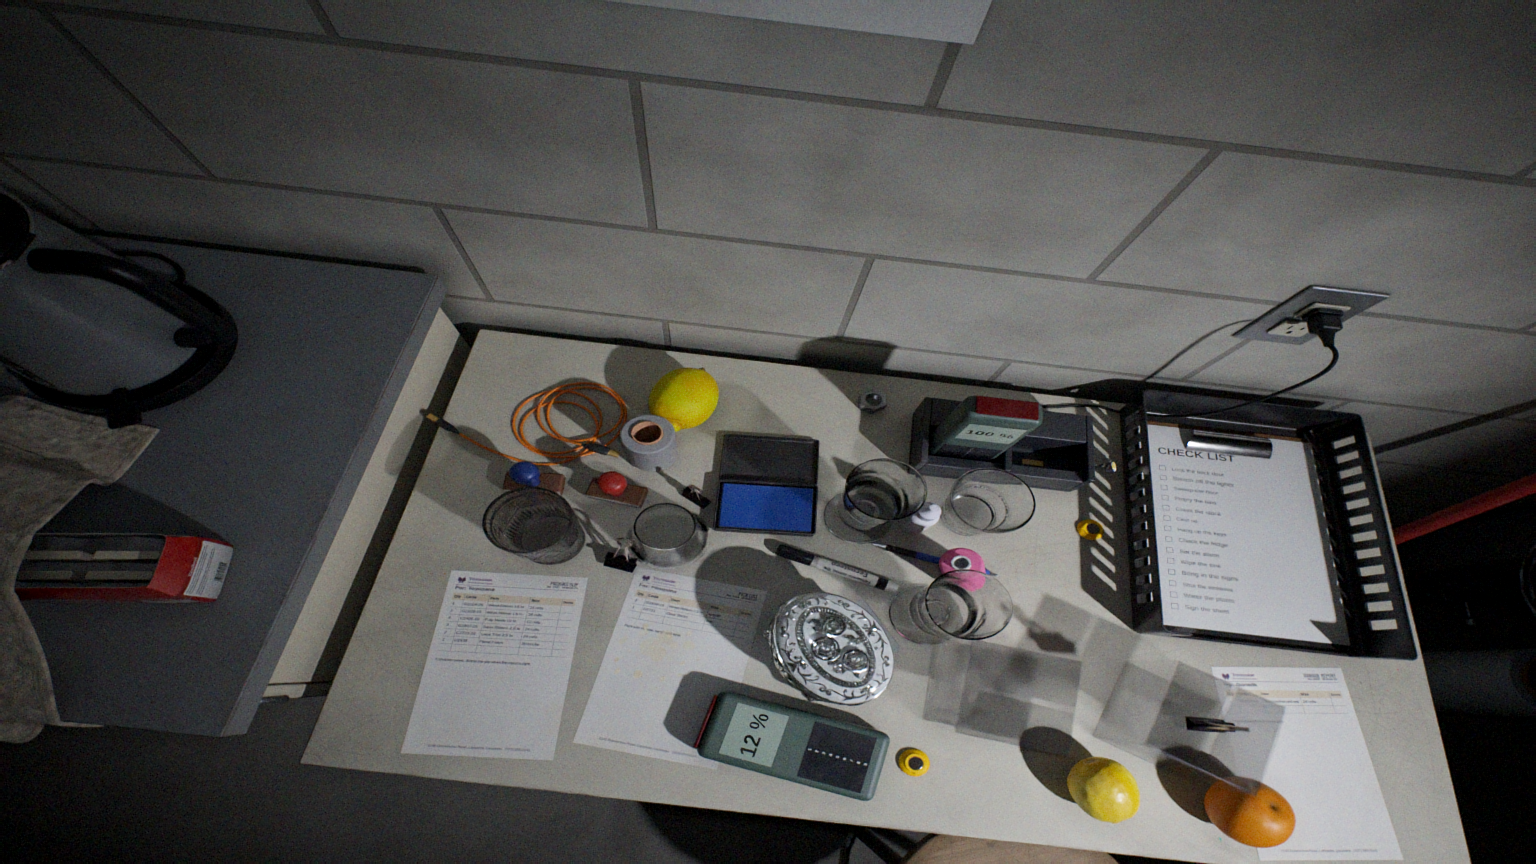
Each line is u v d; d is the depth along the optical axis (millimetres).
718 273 781
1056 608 823
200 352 723
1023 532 861
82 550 623
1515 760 1485
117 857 1273
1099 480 898
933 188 612
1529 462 1041
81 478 641
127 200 767
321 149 649
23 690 586
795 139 573
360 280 804
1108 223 631
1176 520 871
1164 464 904
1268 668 806
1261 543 864
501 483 850
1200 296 724
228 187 723
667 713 749
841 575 815
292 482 696
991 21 455
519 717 739
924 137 556
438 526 823
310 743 718
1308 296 698
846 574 813
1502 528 1253
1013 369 930
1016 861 927
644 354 940
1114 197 598
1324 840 733
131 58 566
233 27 525
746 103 542
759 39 486
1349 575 855
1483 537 1282
